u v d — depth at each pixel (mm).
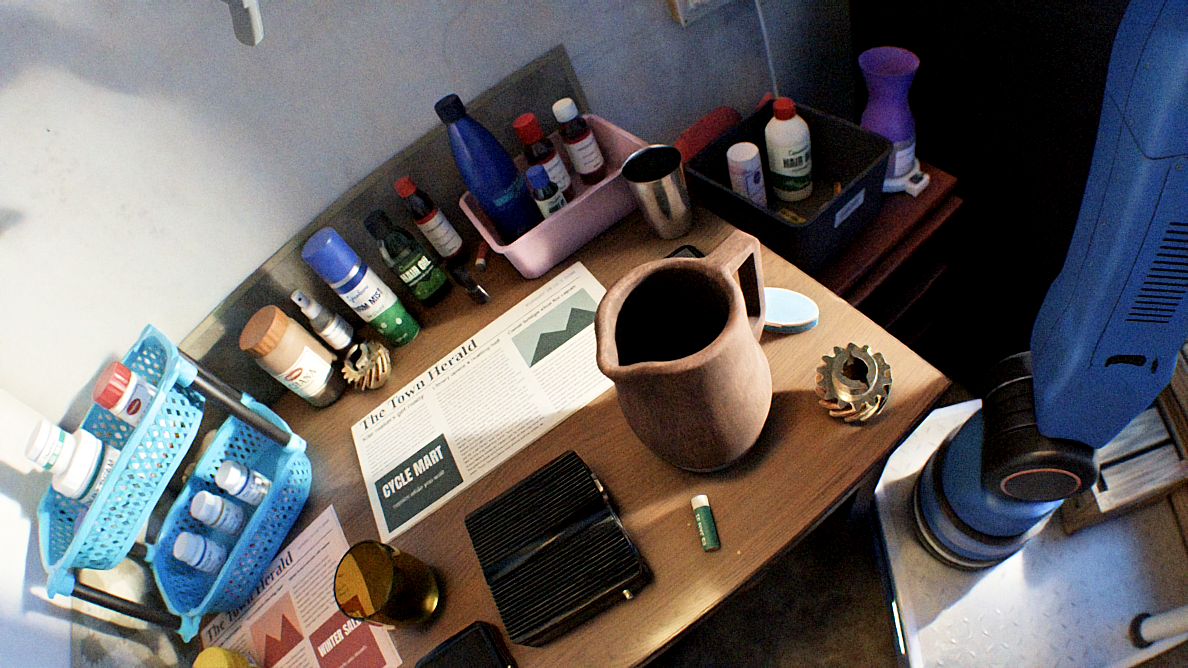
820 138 754
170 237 561
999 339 882
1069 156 528
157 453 446
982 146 663
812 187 808
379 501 582
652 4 718
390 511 568
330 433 681
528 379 601
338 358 722
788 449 451
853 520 720
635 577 401
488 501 483
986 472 475
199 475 648
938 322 1036
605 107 798
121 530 454
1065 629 556
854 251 725
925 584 696
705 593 409
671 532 449
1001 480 467
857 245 728
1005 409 468
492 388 613
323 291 729
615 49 740
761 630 985
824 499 414
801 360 493
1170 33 132
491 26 629
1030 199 637
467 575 495
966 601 654
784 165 757
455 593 488
